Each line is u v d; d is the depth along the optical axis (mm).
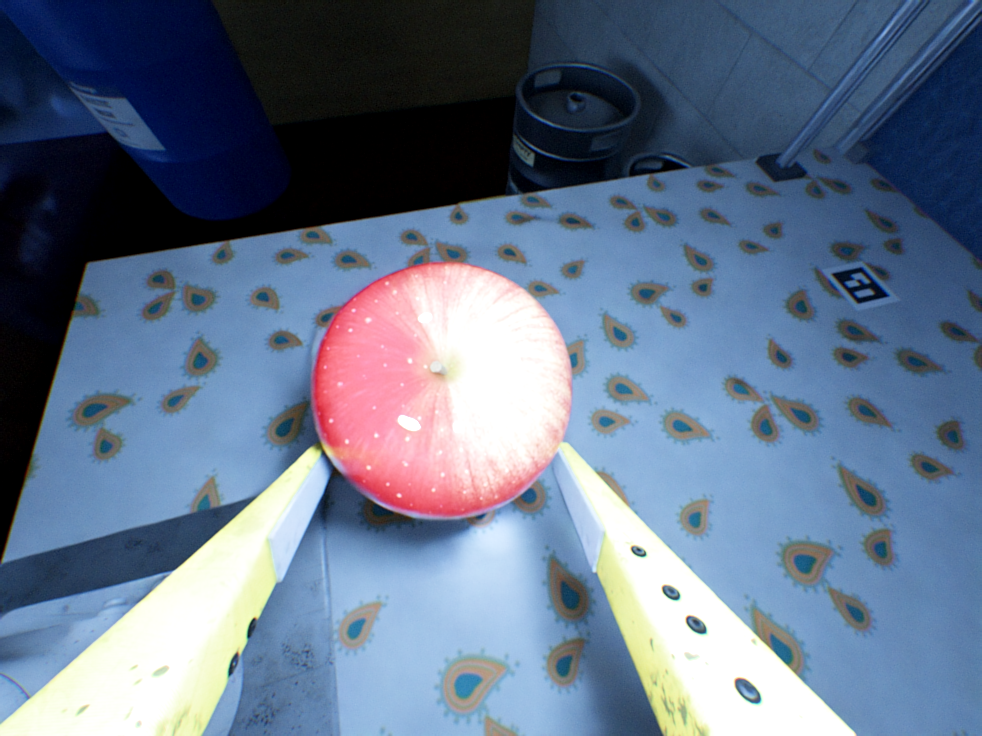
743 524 371
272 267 503
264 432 398
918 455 411
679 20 1075
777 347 471
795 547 363
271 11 1599
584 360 452
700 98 1069
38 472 371
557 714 299
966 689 316
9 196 1675
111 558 329
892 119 613
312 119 2005
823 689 312
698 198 599
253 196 1617
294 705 287
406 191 1780
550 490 380
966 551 366
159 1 1079
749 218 581
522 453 93
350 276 501
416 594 334
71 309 1408
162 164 1395
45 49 1091
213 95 1304
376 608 328
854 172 645
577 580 343
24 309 1401
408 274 102
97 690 50
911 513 382
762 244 556
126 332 449
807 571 353
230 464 381
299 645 305
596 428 413
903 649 327
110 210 1655
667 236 557
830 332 484
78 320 454
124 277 487
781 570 353
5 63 2180
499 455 90
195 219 1648
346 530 356
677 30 1089
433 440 87
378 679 306
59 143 1858
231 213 1622
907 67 563
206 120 1329
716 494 384
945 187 572
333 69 1838
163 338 447
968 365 468
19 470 1134
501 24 1871
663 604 68
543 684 308
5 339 1339
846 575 353
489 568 346
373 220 551
